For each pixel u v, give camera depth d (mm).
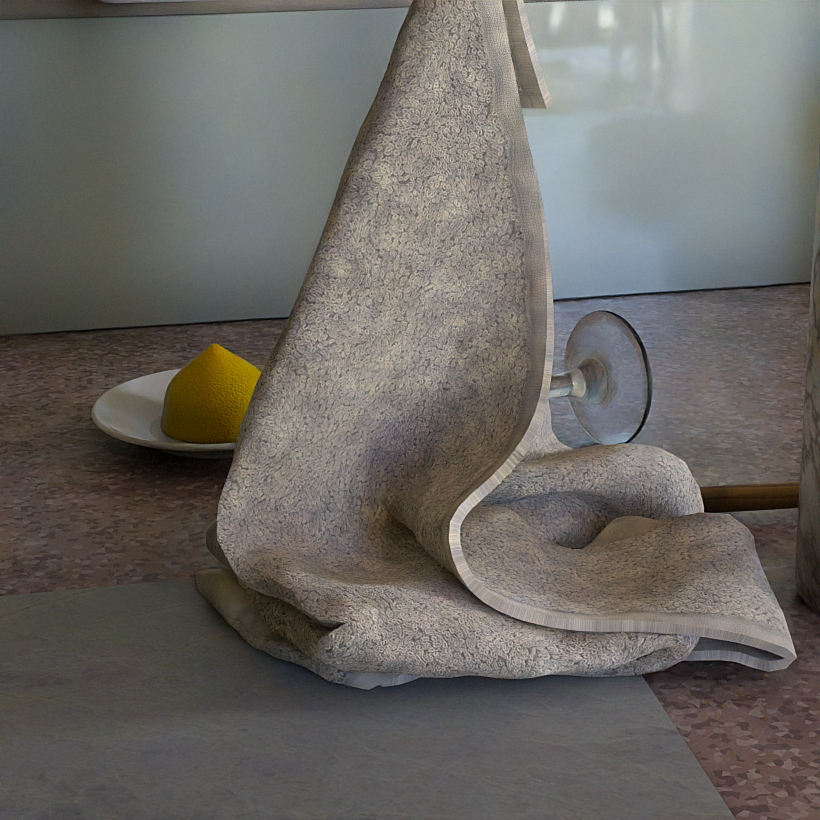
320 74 1033
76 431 888
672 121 1080
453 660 603
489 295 658
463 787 563
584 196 1085
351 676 622
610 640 617
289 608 639
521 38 662
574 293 1104
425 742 589
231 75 1024
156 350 1017
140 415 886
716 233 1108
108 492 809
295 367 640
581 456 729
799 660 644
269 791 563
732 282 1121
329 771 573
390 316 649
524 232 645
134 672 640
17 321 1047
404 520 690
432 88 627
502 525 677
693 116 1082
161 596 700
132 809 554
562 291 1102
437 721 603
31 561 738
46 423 901
